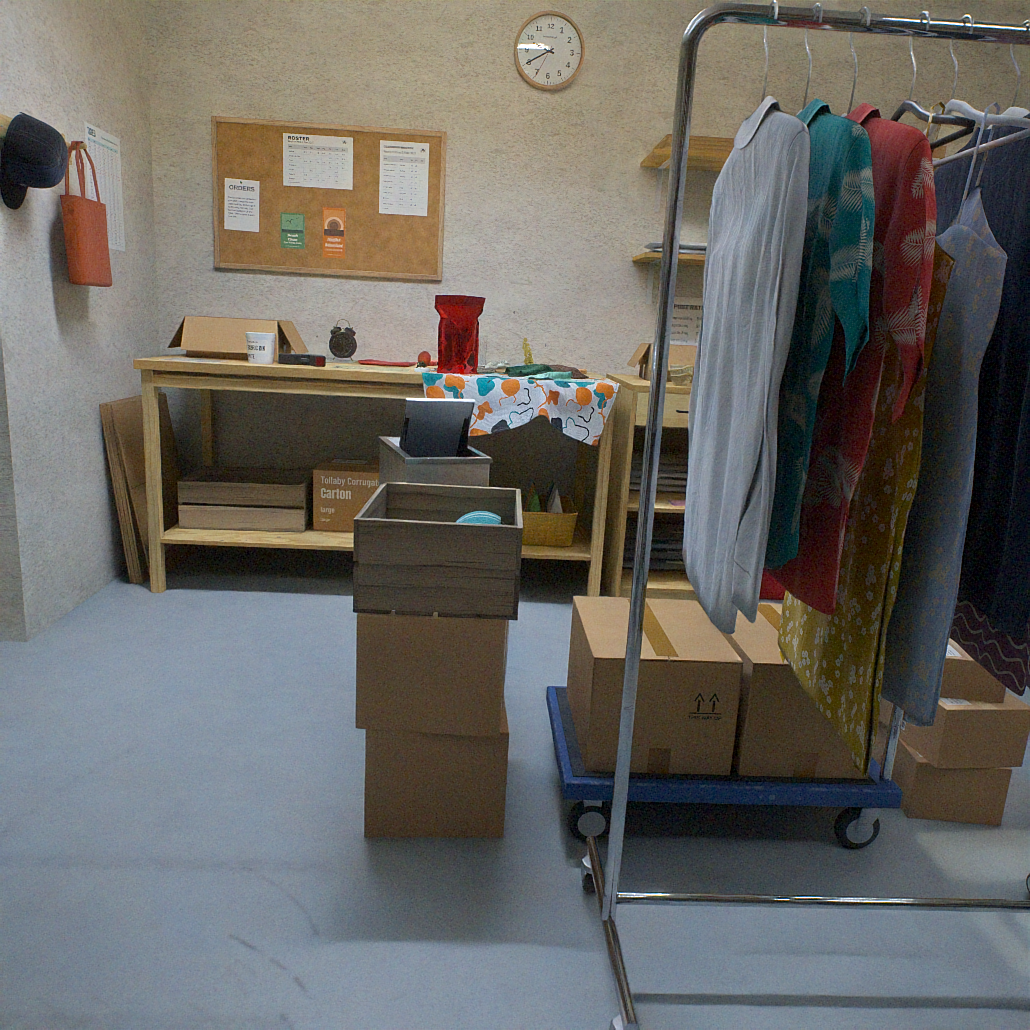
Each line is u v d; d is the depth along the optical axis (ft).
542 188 12.006
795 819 6.448
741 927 5.242
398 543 5.492
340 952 4.855
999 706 6.339
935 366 3.832
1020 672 3.940
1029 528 3.652
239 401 12.524
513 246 12.172
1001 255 3.418
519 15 11.481
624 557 11.736
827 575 3.898
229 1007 4.432
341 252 12.045
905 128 3.339
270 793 6.406
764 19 3.717
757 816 6.460
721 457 4.218
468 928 5.103
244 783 6.521
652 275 12.324
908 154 3.272
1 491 8.571
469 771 5.872
